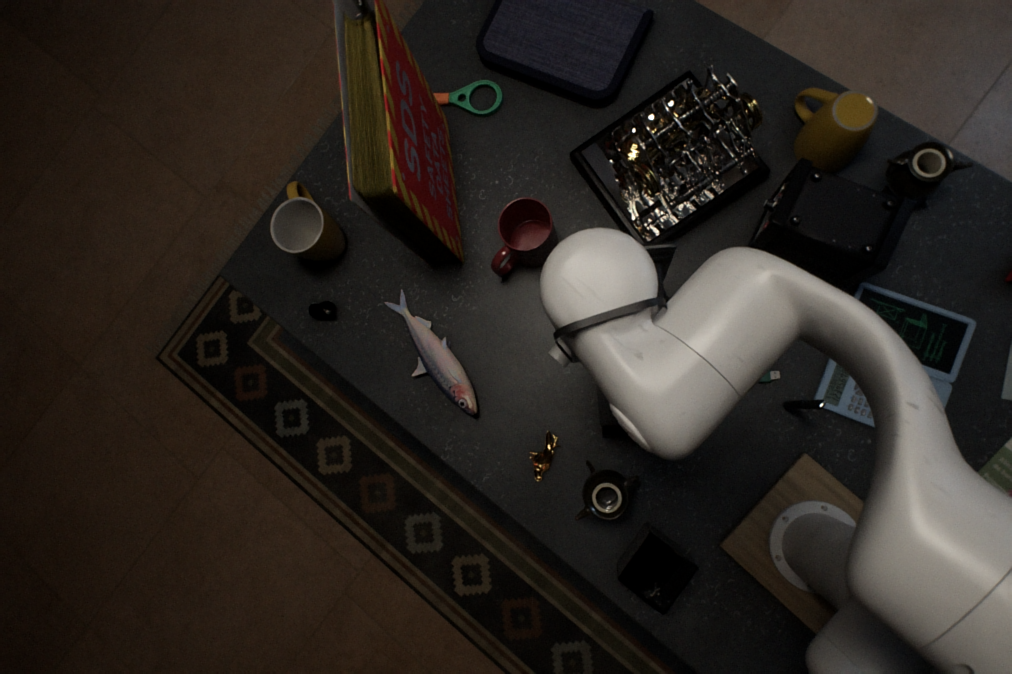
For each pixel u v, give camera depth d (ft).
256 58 6.336
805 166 2.374
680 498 2.723
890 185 2.558
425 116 2.622
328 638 5.489
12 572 6.080
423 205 2.359
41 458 6.181
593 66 2.931
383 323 3.047
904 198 2.301
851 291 2.711
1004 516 0.781
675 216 2.767
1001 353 2.585
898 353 0.909
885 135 2.767
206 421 5.936
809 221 2.363
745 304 1.050
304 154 6.105
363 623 5.455
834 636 1.714
